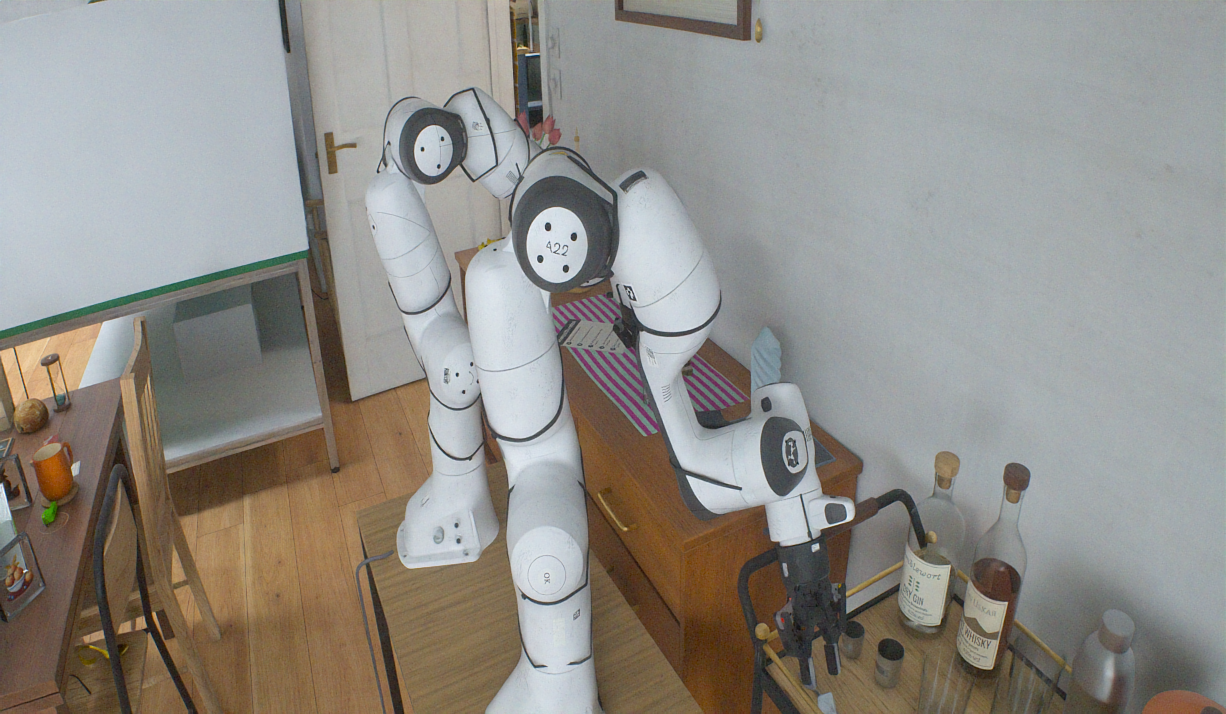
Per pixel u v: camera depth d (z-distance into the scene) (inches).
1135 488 38.68
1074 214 39.77
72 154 91.63
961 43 44.86
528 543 36.29
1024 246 43.40
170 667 70.60
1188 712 30.58
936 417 52.74
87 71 89.62
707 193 76.21
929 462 54.09
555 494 37.95
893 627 48.05
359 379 143.37
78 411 77.75
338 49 124.64
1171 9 32.19
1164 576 37.54
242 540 110.30
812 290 63.58
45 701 46.28
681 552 55.26
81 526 60.49
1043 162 41.07
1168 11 32.36
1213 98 31.15
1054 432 43.47
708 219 76.91
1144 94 34.48
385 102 131.68
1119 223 37.22
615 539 67.45
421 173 48.34
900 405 56.03
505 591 56.79
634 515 62.43
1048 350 43.00
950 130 47.09
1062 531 43.88
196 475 124.93
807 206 62.22
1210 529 34.64
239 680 87.83
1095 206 38.42
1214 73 30.86
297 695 86.19
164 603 74.01
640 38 83.07
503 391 36.22
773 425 39.45
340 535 111.15
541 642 41.53
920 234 51.26
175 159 98.57
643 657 51.03
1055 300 41.97
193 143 99.14
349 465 126.49
